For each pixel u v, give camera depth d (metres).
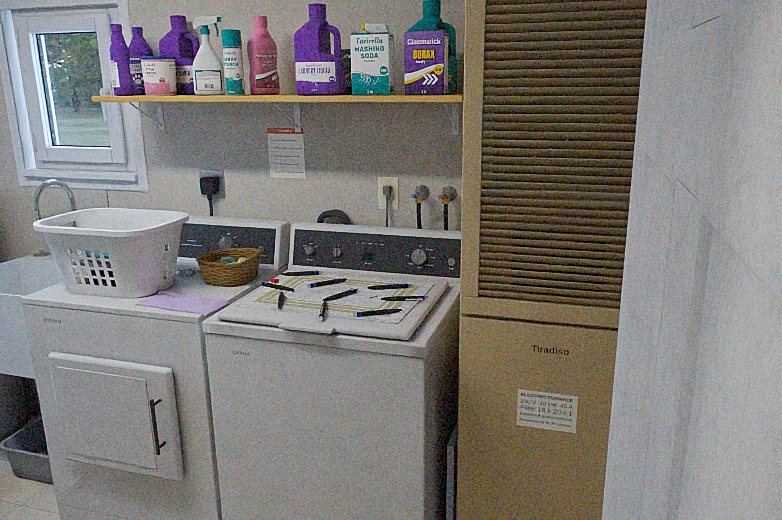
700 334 0.413
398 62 2.259
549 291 1.679
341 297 2.007
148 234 2.041
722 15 0.372
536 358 1.732
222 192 2.599
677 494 0.449
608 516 0.895
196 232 2.512
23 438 2.788
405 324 1.791
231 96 2.176
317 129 2.413
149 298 2.098
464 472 1.889
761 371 0.268
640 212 0.764
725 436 0.315
